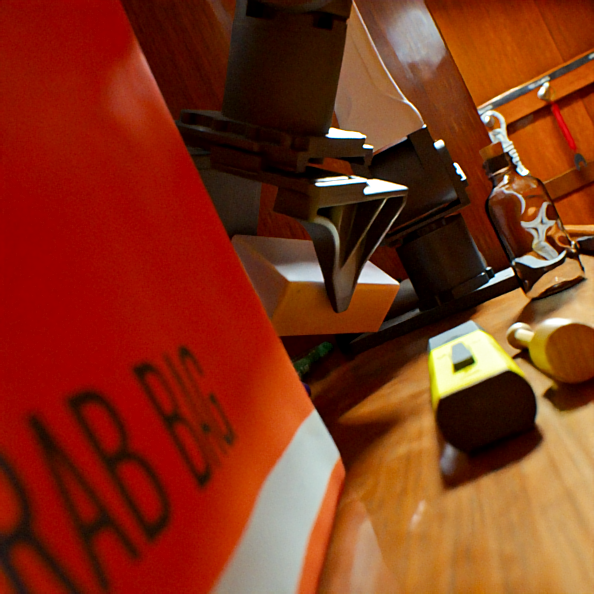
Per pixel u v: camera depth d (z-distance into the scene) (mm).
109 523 113
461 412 235
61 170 159
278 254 448
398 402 373
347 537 216
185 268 220
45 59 197
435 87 860
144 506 124
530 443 222
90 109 209
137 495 124
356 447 320
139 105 256
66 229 148
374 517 222
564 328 253
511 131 1770
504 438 238
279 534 176
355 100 602
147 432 138
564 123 1688
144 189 210
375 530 211
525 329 351
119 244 174
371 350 646
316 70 371
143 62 271
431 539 187
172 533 128
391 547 193
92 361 134
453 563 168
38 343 122
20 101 163
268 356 257
